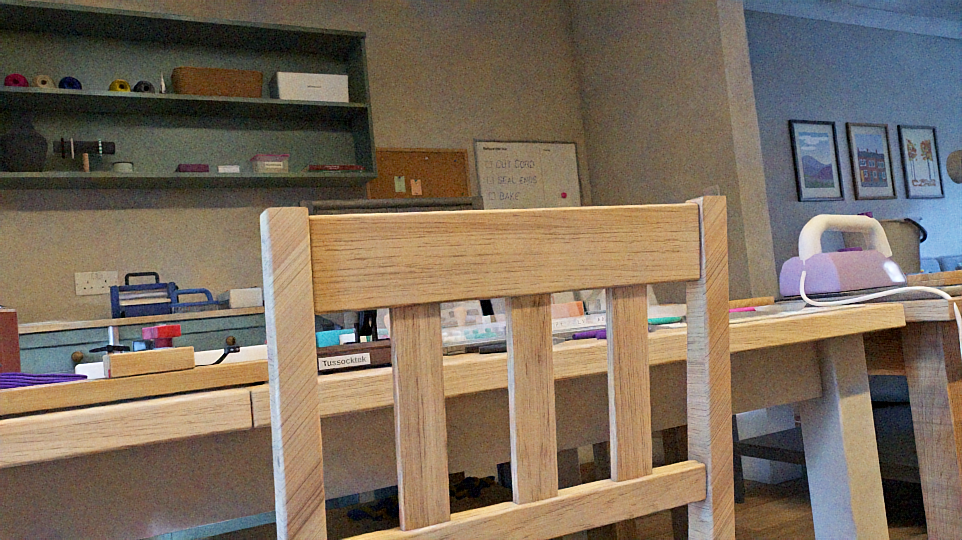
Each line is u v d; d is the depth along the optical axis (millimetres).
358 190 3404
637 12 3603
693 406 721
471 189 3676
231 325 2612
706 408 705
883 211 5151
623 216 657
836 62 5070
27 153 2689
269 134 3229
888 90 5307
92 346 2415
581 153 4007
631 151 3702
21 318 2754
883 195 5152
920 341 1131
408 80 3574
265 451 707
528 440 626
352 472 743
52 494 625
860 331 1022
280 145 3246
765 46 4759
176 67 2911
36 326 2333
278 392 527
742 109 3176
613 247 654
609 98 3826
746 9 4707
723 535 716
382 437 761
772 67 4771
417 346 579
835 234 4897
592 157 3979
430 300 579
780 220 4670
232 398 637
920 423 1139
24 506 615
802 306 1096
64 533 626
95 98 2770
